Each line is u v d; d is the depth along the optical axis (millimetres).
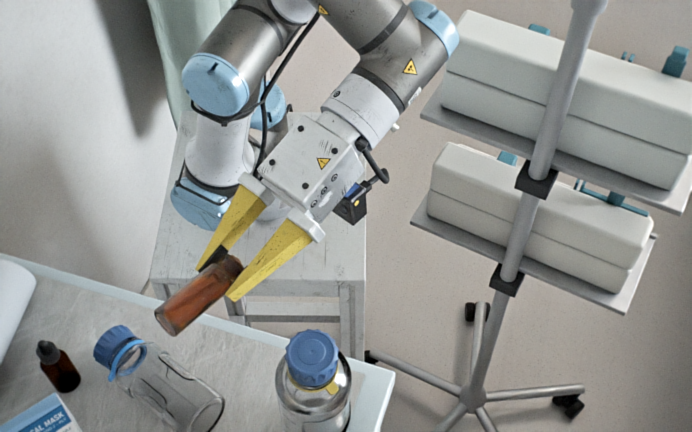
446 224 1434
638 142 1079
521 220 1233
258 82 886
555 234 1303
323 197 713
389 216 2230
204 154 992
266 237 1223
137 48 1659
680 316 2035
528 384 1928
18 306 1021
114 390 1002
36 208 1461
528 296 2073
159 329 1052
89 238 1670
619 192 1128
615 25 2692
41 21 1339
